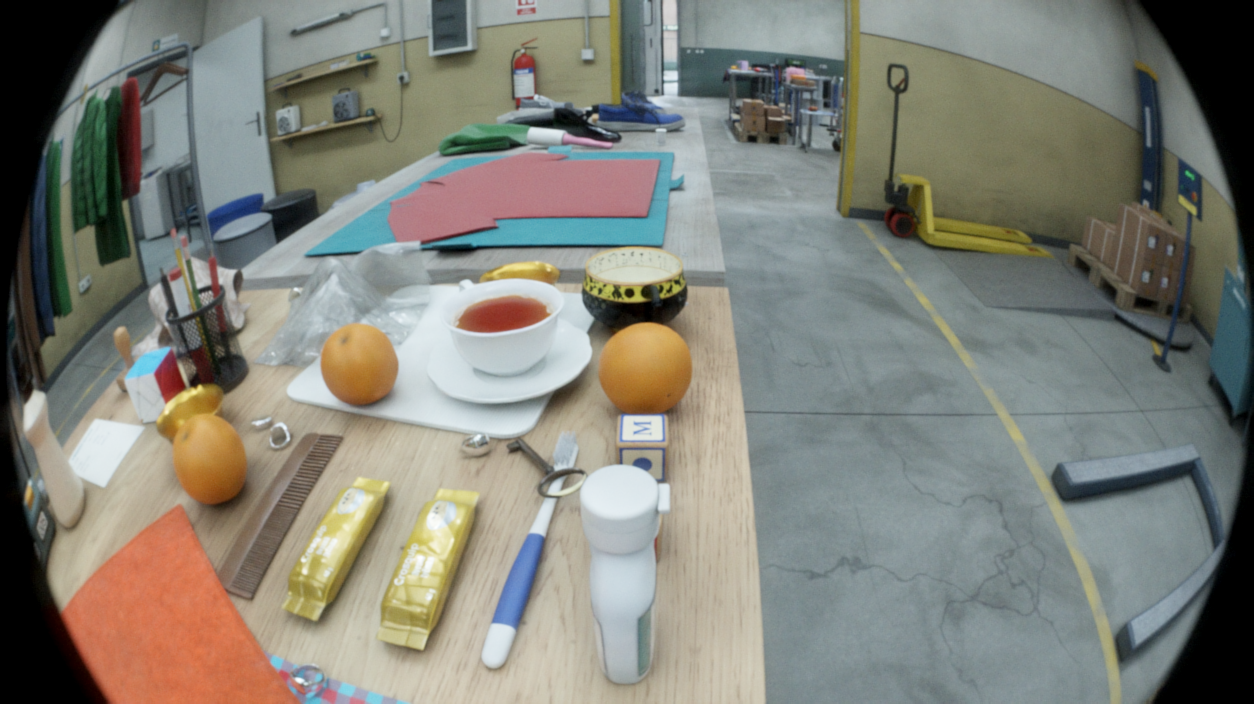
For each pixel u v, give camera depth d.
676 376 0.411
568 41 3.396
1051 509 1.358
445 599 0.289
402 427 0.435
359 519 0.323
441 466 0.396
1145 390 1.849
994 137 3.336
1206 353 2.136
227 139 3.678
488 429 0.426
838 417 1.847
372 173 3.979
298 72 3.522
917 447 1.687
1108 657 0.811
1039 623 1.020
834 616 1.179
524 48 3.340
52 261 0.806
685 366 0.417
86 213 1.086
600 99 3.602
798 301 2.623
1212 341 2.175
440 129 3.777
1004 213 3.629
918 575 1.249
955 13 2.890
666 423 0.383
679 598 0.299
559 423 0.440
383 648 0.261
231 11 3.123
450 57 3.485
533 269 0.612
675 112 2.210
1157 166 2.653
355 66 3.516
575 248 0.773
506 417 0.439
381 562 0.315
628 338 0.413
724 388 0.477
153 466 0.368
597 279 0.514
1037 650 0.950
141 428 0.413
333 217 1.021
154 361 0.421
